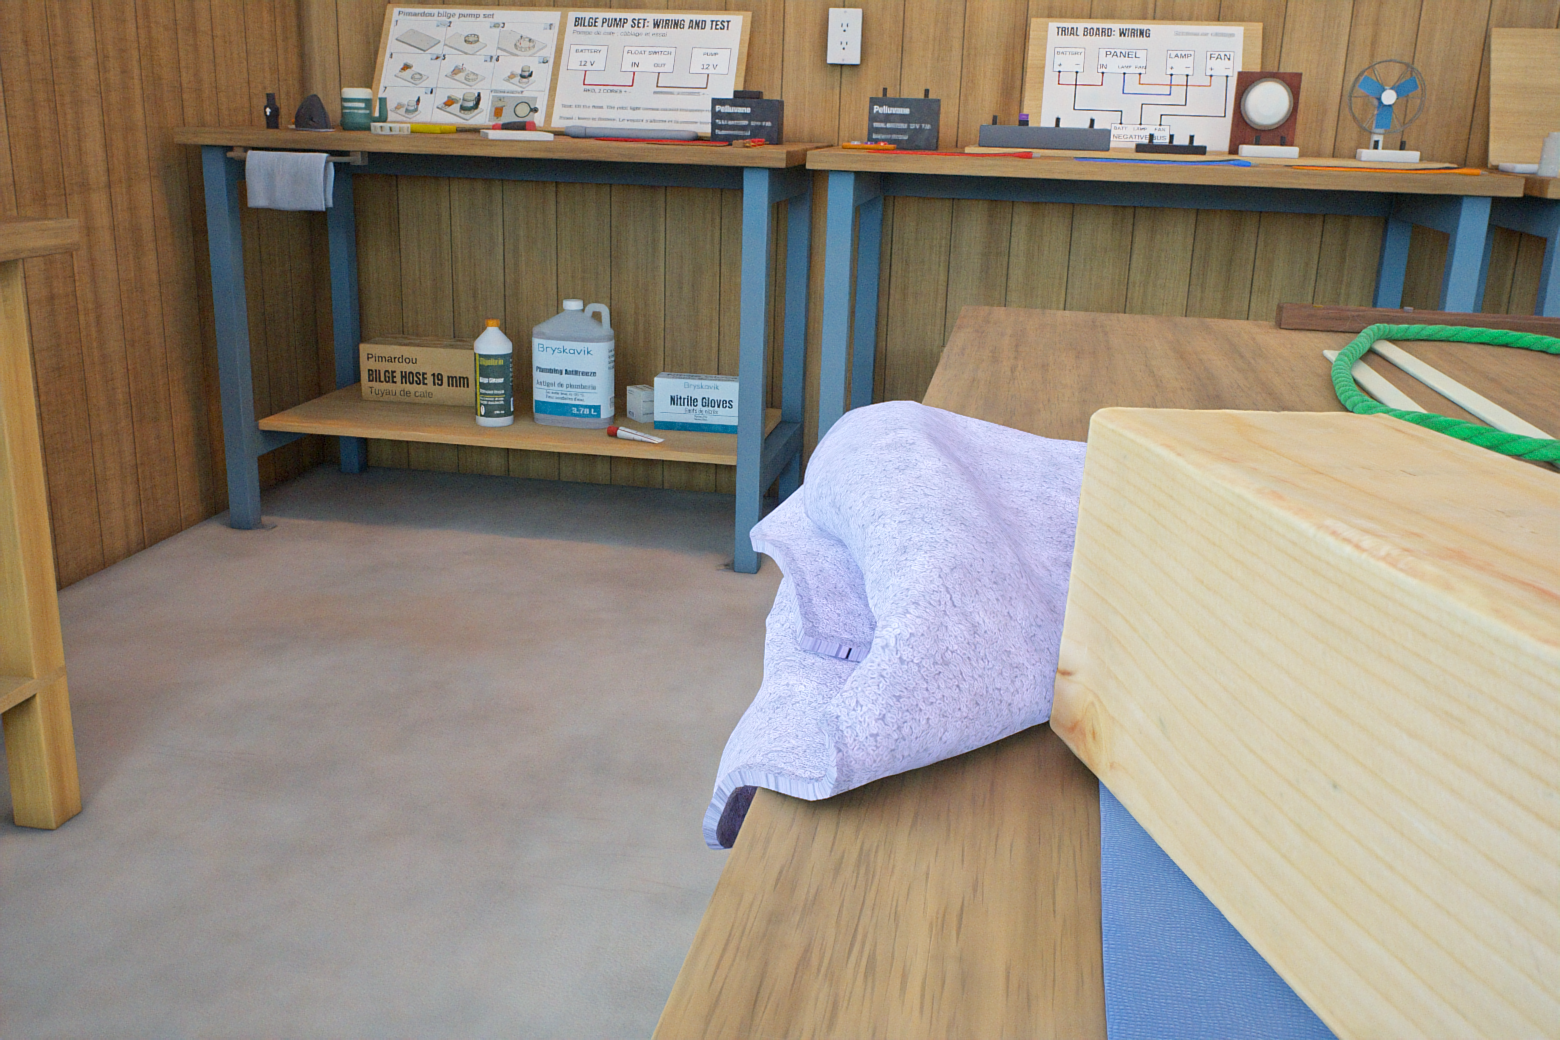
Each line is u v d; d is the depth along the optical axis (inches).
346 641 102.91
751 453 117.72
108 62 112.04
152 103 117.97
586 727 90.09
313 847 74.76
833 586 17.73
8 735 74.38
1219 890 11.59
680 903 70.65
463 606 110.72
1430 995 9.09
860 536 16.76
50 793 74.98
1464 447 13.23
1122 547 13.38
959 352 39.64
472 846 75.37
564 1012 61.93
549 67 132.55
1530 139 117.89
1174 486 12.41
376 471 149.33
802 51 132.23
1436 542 9.95
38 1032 59.52
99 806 78.28
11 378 69.56
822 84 132.71
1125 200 127.50
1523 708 8.33
